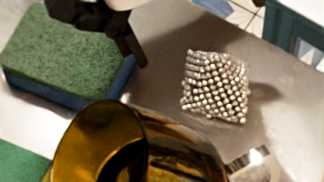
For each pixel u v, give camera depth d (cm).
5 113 61.7
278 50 63.5
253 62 63.1
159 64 63.3
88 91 58.7
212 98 59.3
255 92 61.8
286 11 88.8
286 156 59.1
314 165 58.6
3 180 56.4
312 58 162.3
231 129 60.3
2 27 65.6
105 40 60.8
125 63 60.8
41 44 60.8
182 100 60.6
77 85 59.0
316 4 87.8
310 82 62.0
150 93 62.0
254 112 60.9
